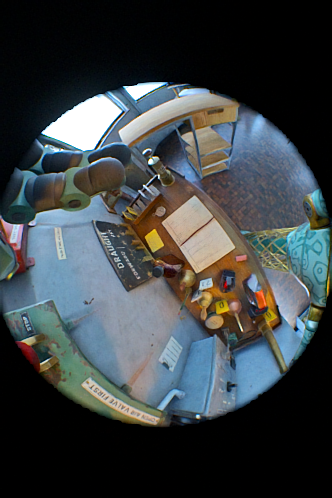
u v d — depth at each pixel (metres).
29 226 0.112
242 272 0.351
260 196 0.797
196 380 0.129
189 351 0.273
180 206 0.433
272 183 0.645
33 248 0.115
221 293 0.398
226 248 0.366
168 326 0.310
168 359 0.203
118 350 0.150
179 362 0.212
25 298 0.060
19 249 0.052
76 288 0.176
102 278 0.255
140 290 0.341
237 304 0.333
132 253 0.423
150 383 0.116
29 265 0.092
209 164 0.825
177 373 0.173
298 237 0.141
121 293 0.274
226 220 0.360
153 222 0.502
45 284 0.115
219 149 0.578
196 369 0.170
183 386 0.124
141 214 0.487
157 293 0.398
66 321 0.111
